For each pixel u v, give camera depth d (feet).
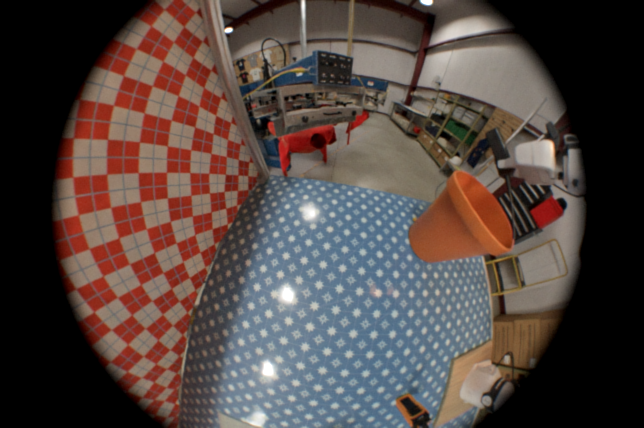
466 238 0.510
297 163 6.542
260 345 0.651
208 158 0.888
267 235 1.314
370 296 0.934
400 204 1.564
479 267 0.861
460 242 0.565
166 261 0.537
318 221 1.423
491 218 0.536
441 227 0.734
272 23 5.933
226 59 0.487
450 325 0.581
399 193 5.218
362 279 1.035
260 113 2.936
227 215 1.289
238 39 7.232
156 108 0.267
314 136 3.310
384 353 0.589
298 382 0.455
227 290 0.924
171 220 0.620
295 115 1.415
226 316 0.765
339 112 1.679
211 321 0.698
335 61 0.949
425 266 1.039
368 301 0.908
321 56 0.843
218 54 0.396
